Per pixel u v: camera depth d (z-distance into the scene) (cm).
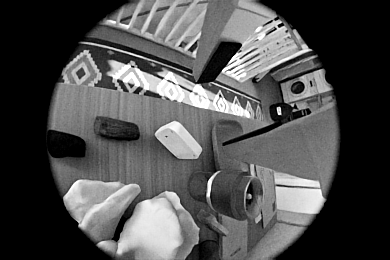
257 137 5.2
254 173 36.9
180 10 164.8
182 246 9.6
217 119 30.9
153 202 8.2
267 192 39.1
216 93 159.9
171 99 117.9
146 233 7.0
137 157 18.6
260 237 35.8
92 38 81.3
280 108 244.5
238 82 199.8
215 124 27.2
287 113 239.2
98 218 6.6
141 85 102.2
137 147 18.8
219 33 5.2
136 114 19.5
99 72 83.6
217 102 158.3
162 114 22.2
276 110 250.3
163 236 6.4
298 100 320.7
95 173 15.0
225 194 15.6
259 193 17.3
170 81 120.3
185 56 138.0
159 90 111.7
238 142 6.4
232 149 7.1
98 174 15.2
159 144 21.0
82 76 76.4
